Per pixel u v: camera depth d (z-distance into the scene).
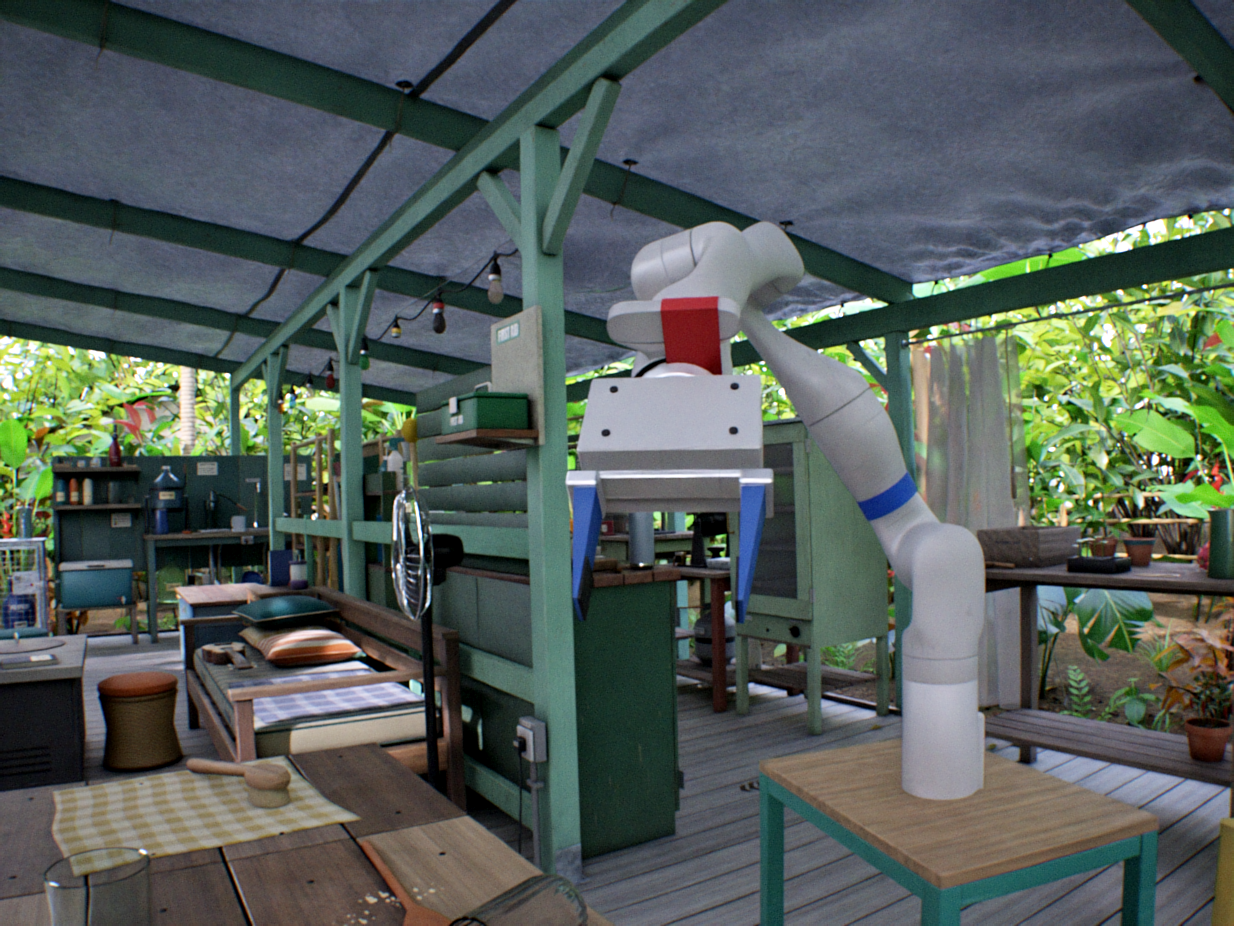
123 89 2.693
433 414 3.287
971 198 3.002
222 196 3.558
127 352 7.111
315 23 2.289
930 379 3.848
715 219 3.441
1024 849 0.810
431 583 2.392
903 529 1.050
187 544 6.742
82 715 3.511
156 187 3.445
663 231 3.707
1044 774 1.025
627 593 2.609
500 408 2.273
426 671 2.452
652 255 0.722
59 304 5.775
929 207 3.114
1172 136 2.403
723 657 4.221
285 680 3.220
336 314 4.385
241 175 3.315
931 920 0.783
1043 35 2.004
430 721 2.448
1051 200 2.917
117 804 0.952
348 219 3.735
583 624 2.524
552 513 2.355
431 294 4.732
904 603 3.969
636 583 2.629
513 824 2.797
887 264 3.853
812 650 3.730
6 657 3.191
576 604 0.497
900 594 3.990
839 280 3.815
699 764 3.392
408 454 7.880
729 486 0.553
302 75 2.570
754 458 0.540
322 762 1.143
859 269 3.892
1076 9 1.913
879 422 0.994
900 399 3.979
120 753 3.300
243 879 0.762
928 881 0.793
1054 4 1.902
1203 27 1.861
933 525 1.006
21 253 4.484
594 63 2.096
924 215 3.207
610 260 3.965
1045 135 2.493
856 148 2.745
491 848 0.847
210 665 3.558
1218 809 2.479
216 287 4.895
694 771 3.306
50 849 0.810
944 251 3.616
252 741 2.453
